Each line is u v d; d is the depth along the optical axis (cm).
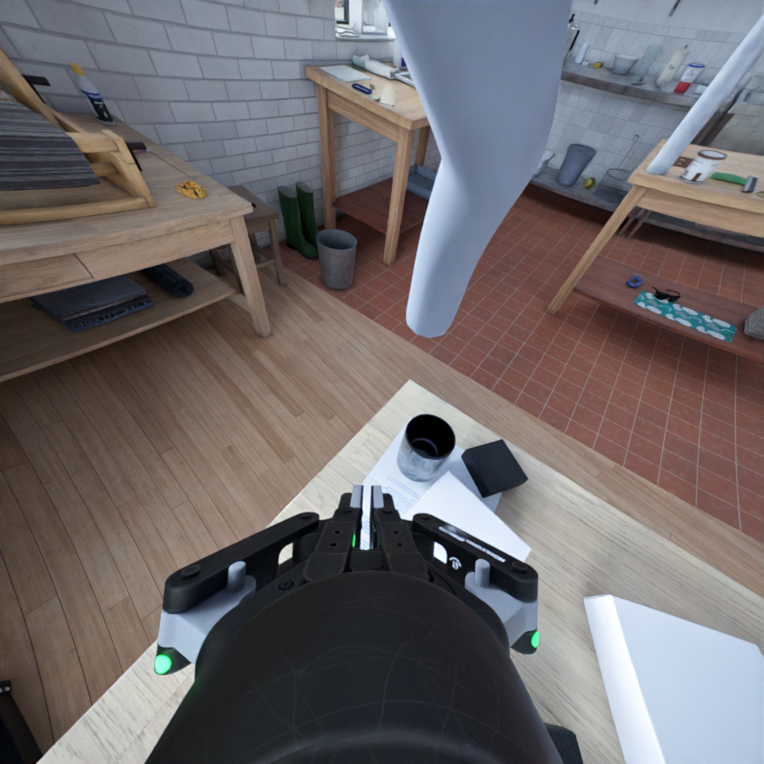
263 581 12.4
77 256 106.4
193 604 10.3
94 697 96.9
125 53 149.8
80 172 102.8
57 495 123.1
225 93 179.5
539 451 167.3
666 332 253.8
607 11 330.5
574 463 166.3
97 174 112.3
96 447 134.5
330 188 246.2
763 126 282.5
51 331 140.8
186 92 167.8
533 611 11.3
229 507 127.0
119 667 100.0
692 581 51.9
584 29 340.9
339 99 206.8
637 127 352.4
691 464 178.2
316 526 14.5
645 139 353.8
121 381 153.9
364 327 205.4
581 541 52.3
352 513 15.3
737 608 50.9
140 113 159.1
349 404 166.0
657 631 41.8
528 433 173.4
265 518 126.4
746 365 239.6
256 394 160.7
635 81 312.3
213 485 131.1
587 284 238.7
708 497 167.2
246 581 11.5
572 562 50.1
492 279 267.5
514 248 307.5
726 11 305.5
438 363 195.9
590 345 231.1
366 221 246.5
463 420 63.2
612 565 51.0
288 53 195.5
